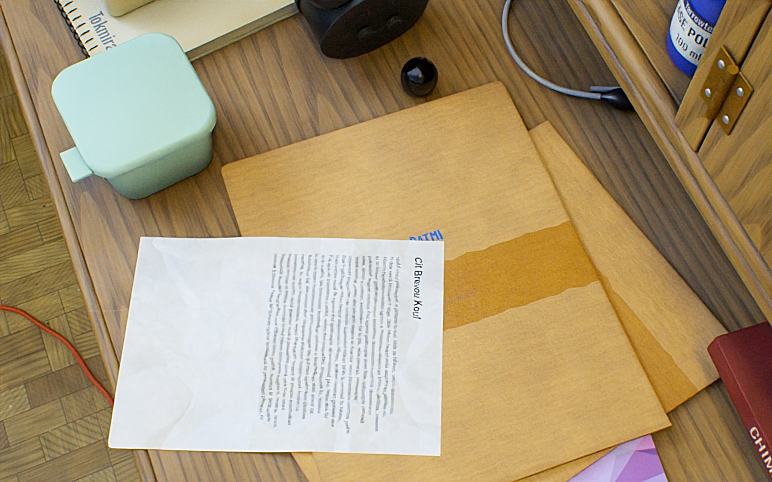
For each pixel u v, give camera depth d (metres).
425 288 0.695
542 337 0.679
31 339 1.421
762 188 0.478
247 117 0.765
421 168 0.736
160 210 0.734
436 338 0.680
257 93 0.774
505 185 0.728
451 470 0.640
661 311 0.689
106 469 1.342
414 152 0.743
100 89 0.698
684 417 0.661
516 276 0.698
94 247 0.722
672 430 0.658
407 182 0.731
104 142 0.680
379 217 0.719
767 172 0.469
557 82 0.772
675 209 0.724
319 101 0.770
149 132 0.683
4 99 1.589
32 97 0.777
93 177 0.746
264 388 0.670
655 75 0.554
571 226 0.713
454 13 0.801
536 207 0.720
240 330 0.687
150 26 0.785
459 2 0.805
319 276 0.701
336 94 0.772
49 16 0.808
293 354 0.677
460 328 0.683
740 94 0.462
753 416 0.595
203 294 0.702
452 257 0.705
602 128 0.754
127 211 0.734
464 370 0.670
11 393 1.388
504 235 0.711
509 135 0.745
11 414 1.376
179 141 0.681
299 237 0.715
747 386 0.602
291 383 0.669
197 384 0.677
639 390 0.661
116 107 0.692
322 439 0.652
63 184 0.744
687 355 0.675
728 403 0.664
